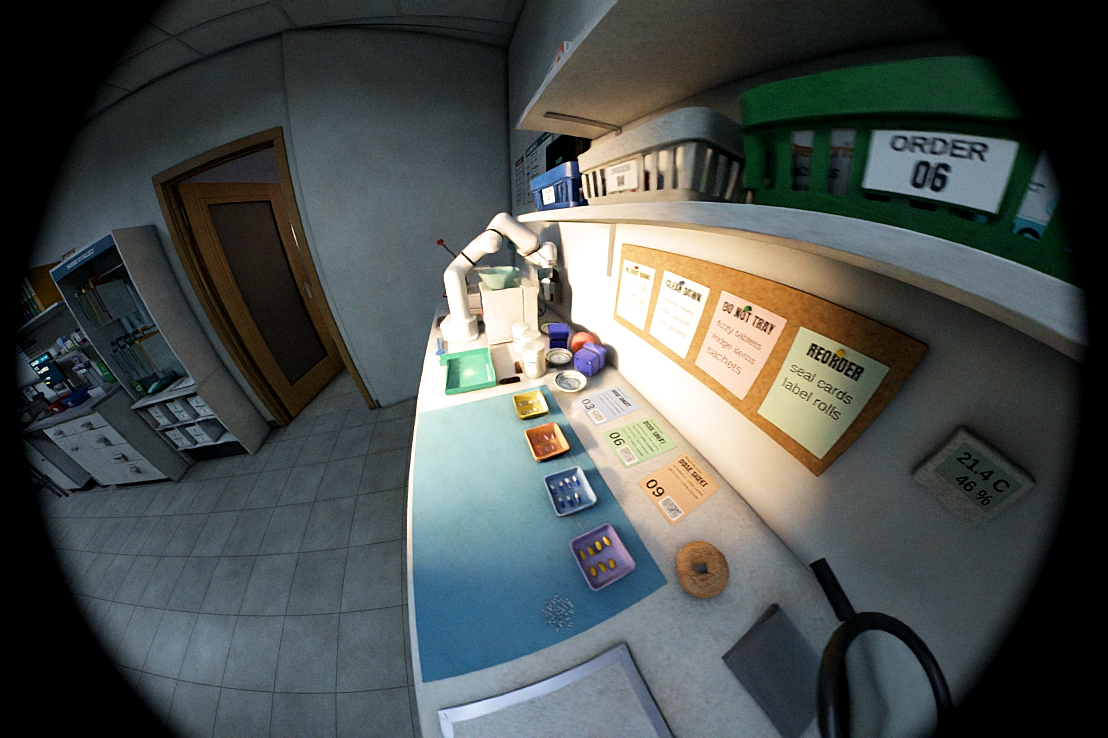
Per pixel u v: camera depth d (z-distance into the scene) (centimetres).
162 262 53.7
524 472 43.9
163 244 52.0
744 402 34.3
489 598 24.9
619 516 35.9
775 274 26.5
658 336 52.6
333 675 38.0
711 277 36.2
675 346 48.1
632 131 19.7
